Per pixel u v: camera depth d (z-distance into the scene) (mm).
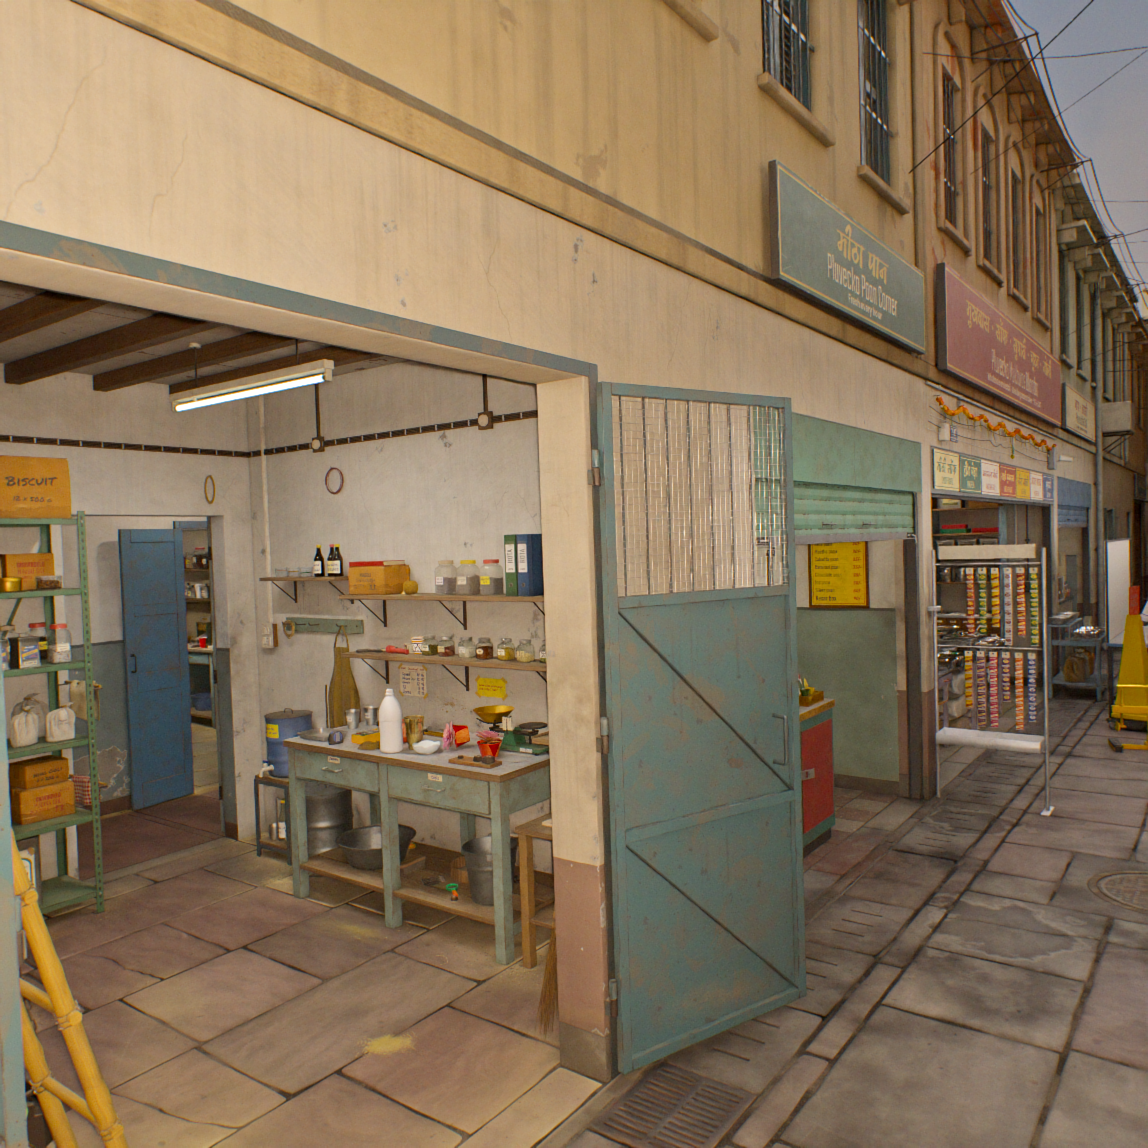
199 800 6913
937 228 6589
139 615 6703
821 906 4549
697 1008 3317
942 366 6404
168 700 6906
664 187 3485
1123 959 3889
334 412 5476
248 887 5072
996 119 8067
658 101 3454
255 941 4374
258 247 2048
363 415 5325
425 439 5034
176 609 6969
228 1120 2986
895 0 5832
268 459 5879
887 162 5866
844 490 5168
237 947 4306
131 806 6759
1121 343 16097
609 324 3177
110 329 4168
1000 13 7160
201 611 10868
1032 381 8954
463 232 2587
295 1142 2862
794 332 4482
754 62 4137
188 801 6896
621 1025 3101
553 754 3193
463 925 4466
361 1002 3739
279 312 2110
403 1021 3577
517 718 4730
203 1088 3171
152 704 6791
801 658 6803
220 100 1974
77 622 6458
